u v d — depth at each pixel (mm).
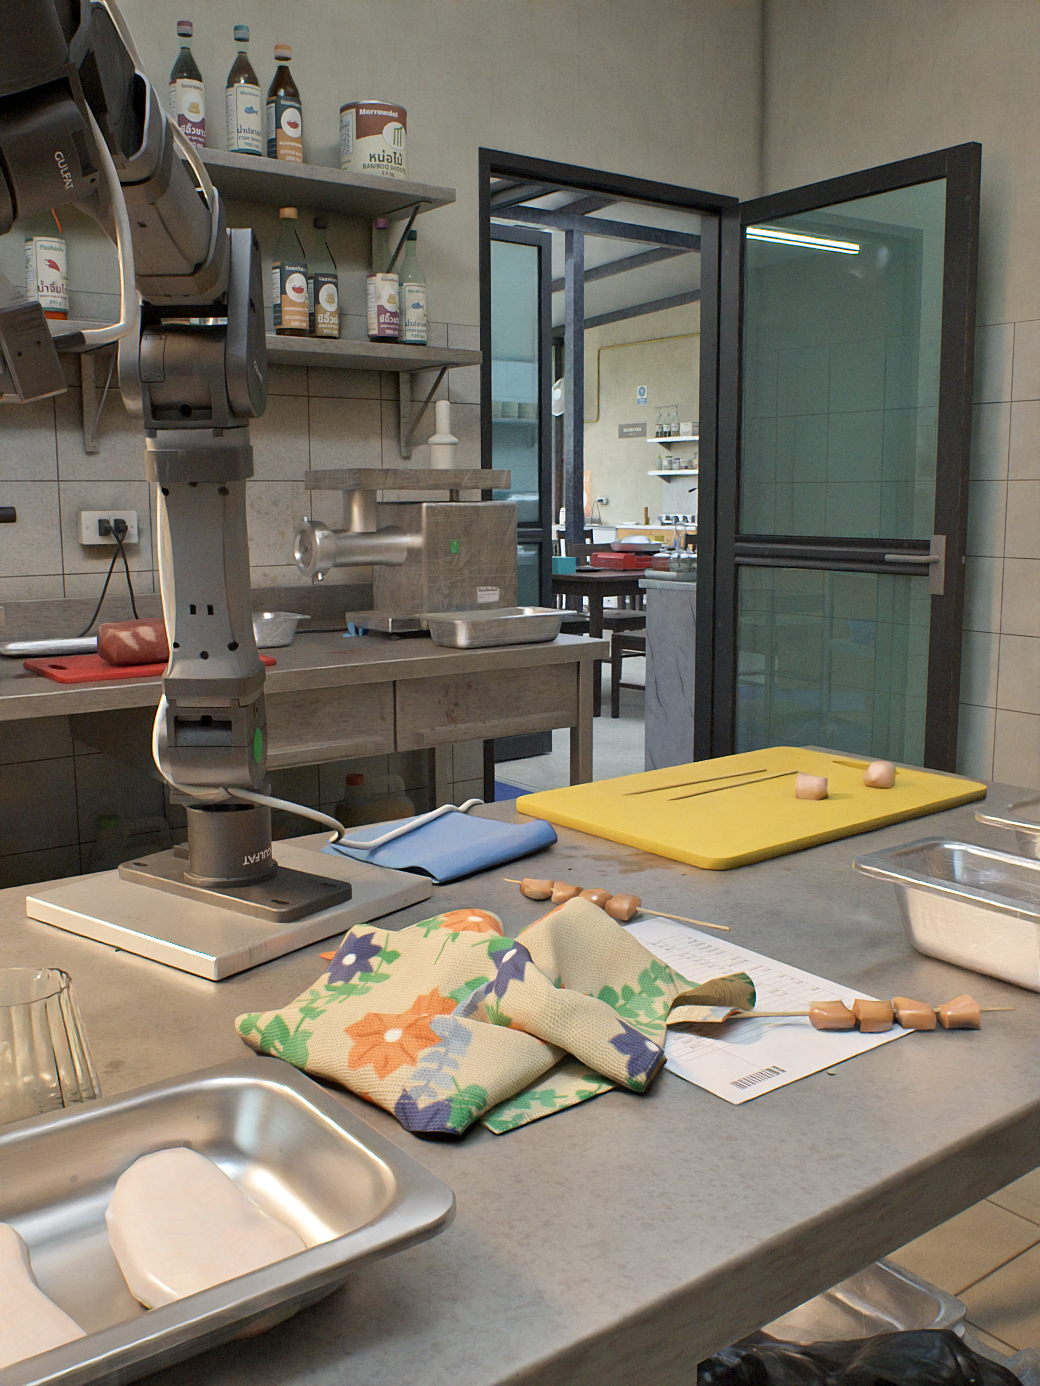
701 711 4016
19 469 2604
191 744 878
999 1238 1944
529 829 1088
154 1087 572
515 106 3223
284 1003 767
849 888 987
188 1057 692
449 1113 602
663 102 3514
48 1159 532
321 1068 650
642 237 9232
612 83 3399
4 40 501
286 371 2935
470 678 2544
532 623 2632
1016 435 3182
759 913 929
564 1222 532
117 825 2648
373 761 3205
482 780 3418
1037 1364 1207
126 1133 553
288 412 2951
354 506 2708
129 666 2234
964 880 870
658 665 4666
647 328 12933
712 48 3599
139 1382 432
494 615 2743
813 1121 617
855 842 1119
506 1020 675
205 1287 456
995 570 3268
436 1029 646
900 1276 1355
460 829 1125
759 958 835
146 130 649
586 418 13854
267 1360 445
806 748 1538
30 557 2639
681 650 4559
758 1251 512
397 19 2993
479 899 966
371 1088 625
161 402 825
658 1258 506
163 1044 708
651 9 3449
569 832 1158
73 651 2505
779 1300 523
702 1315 494
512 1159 584
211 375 814
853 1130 608
